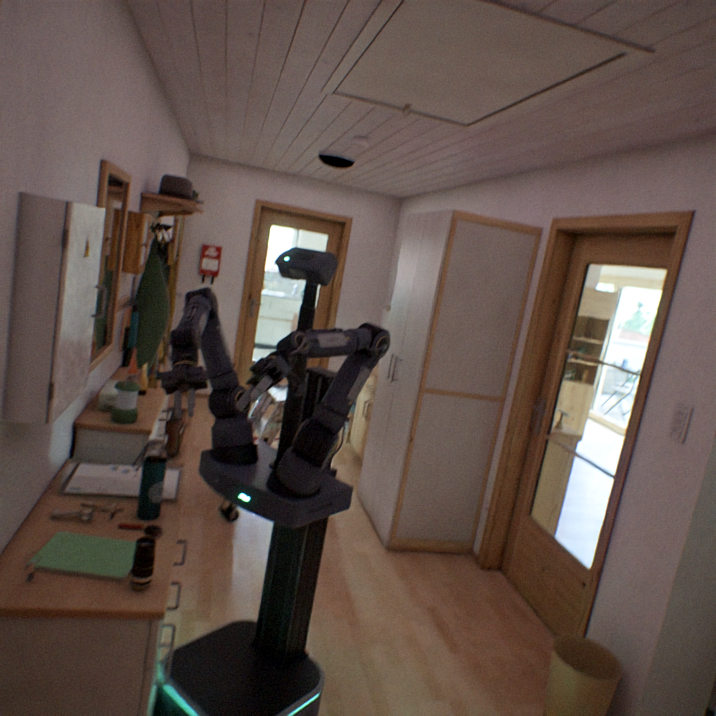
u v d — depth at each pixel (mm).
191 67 2666
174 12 2020
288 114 3299
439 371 3418
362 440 4927
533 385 3374
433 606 3062
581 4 1465
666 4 1393
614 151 2806
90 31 1603
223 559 3150
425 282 3492
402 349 3745
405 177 4771
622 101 2104
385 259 6317
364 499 4128
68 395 1456
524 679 2617
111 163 1992
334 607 2899
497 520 3497
